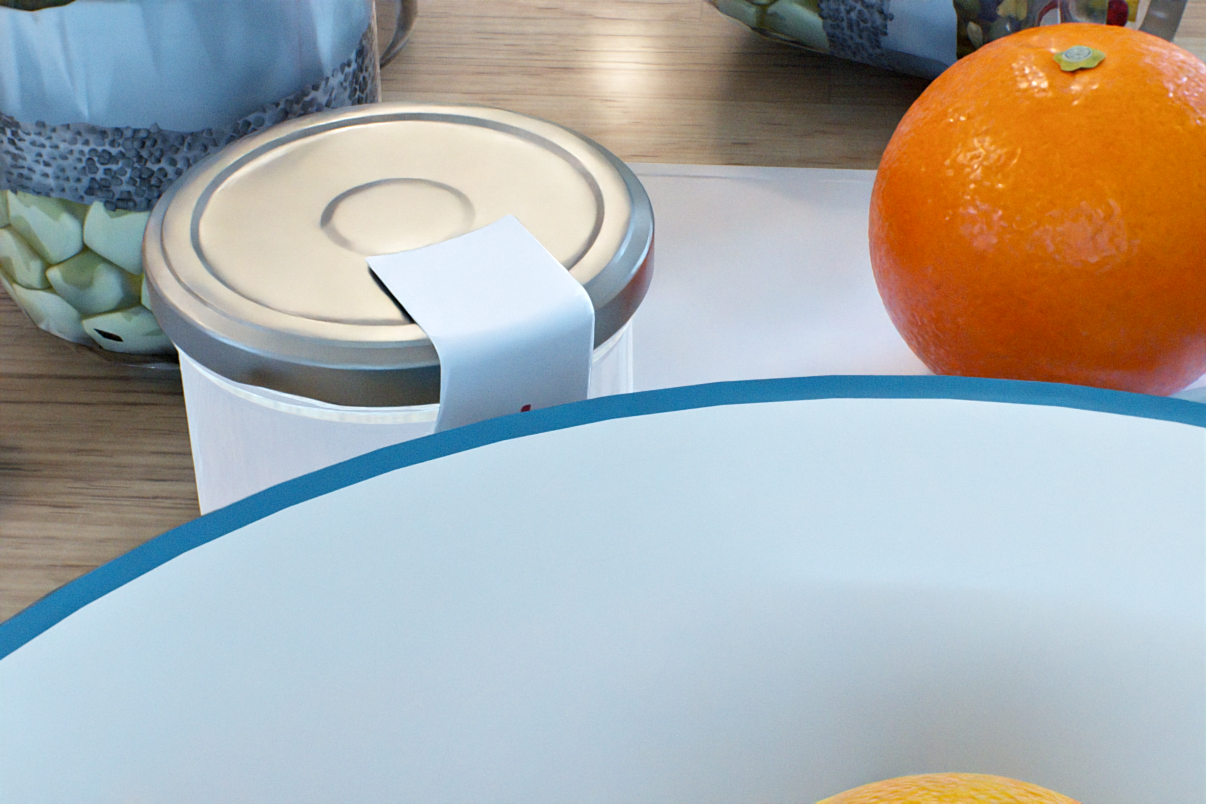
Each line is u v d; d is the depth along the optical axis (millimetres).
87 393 486
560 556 334
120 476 463
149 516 453
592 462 332
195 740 312
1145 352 434
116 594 303
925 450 337
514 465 329
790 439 336
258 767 318
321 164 420
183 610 310
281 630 318
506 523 330
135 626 305
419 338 373
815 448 337
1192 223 427
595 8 626
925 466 337
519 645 334
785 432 336
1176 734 338
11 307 513
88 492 459
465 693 332
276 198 410
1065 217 426
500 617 332
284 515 317
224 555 312
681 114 579
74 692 300
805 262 521
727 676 343
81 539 448
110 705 304
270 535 316
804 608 342
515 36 614
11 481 462
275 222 404
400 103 435
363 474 322
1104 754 341
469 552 329
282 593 318
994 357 441
